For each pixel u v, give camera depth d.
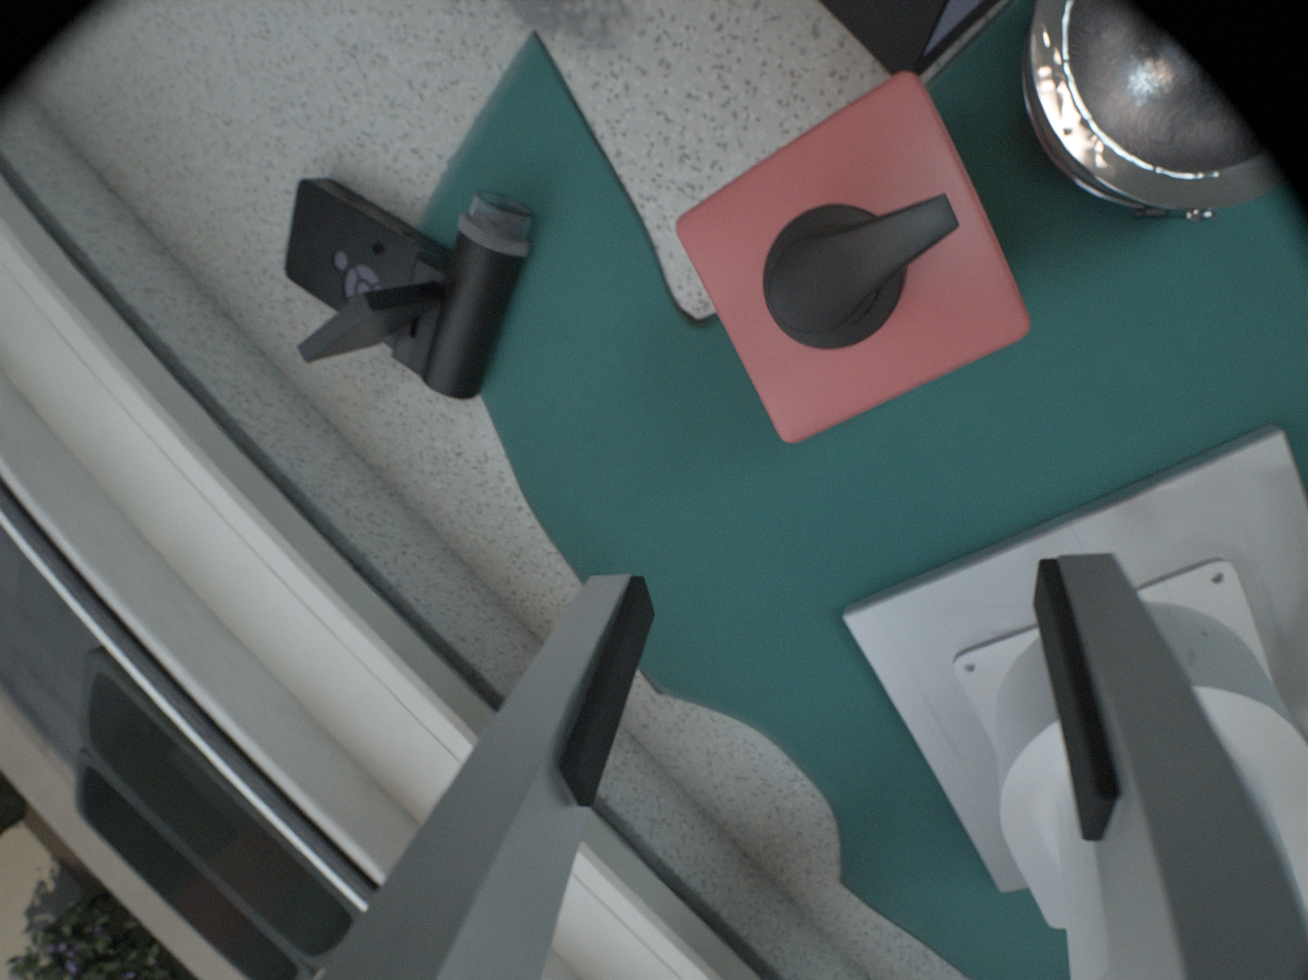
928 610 0.339
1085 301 0.265
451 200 0.352
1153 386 0.267
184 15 0.358
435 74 0.326
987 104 0.246
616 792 0.442
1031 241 0.263
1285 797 0.234
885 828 0.427
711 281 0.205
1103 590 0.068
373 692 0.401
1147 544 0.284
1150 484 0.276
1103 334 0.267
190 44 0.366
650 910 0.398
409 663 0.386
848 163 0.174
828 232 0.140
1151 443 0.277
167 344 0.406
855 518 0.347
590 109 0.308
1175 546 0.279
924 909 0.444
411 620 0.428
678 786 0.481
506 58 0.310
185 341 0.416
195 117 0.389
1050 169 0.248
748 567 0.383
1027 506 0.311
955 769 0.373
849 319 0.147
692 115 0.293
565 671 0.080
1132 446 0.281
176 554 0.421
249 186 0.398
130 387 0.368
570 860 0.075
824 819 0.447
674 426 0.363
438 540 0.464
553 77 0.305
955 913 0.435
